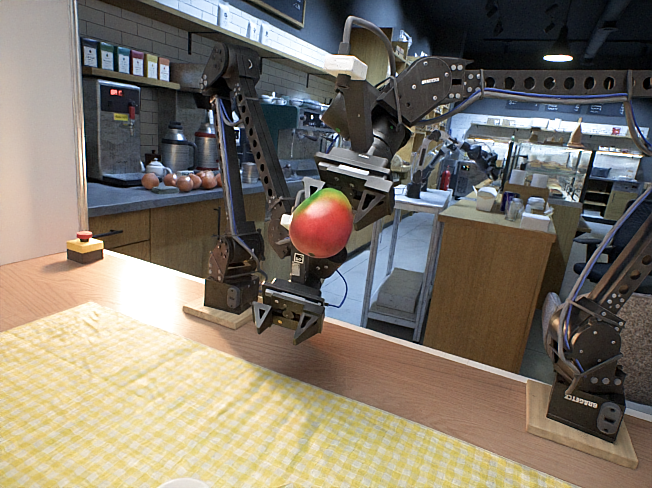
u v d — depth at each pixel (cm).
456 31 764.5
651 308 140.1
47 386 66.2
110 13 213.8
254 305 66.8
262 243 92.8
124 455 54.6
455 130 981.5
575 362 63.7
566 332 64.3
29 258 117.8
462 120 982.5
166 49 248.9
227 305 94.6
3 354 73.1
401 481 55.2
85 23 203.6
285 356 82.3
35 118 111.9
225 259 90.4
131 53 210.0
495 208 256.7
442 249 218.2
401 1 587.4
